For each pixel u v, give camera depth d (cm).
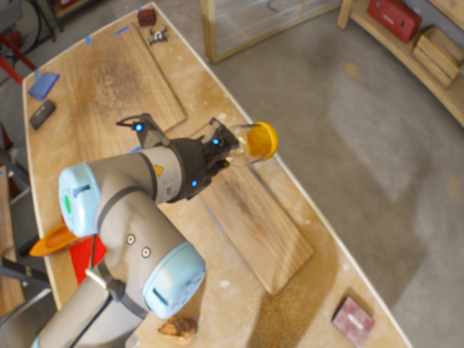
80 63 91.7
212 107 81.5
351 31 221.8
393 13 181.9
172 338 42.7
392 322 52.4
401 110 178.3
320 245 62.0
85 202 20.4
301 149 162.1
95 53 94.0
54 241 60.2
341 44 211.5
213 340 52.6
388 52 210.2
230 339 52.7
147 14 99.1
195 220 65.3
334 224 140.1
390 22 188.9
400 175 153.2
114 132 75.6
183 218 65.5
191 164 32.2
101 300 15.9
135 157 26.9
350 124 171.2
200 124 78.6
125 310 18.0
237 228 62.4
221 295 57.2
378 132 168.4
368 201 145.7
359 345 48.8
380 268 127.7
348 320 51.5
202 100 82.9
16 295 69.2
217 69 194.7
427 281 122.0
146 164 27.3
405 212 141.7
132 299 18.4
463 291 116.7
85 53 94.5
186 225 64.7
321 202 146.2
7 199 85.6
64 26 239.0
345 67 197.6
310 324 53.7
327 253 61.0
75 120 78.4
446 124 173.4
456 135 168.6
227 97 83.3
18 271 65.8
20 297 69.0
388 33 191.9
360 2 213.4
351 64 199.6
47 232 63.0
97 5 253.2
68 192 20.8
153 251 19.3
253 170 71.5
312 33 217.3
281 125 170.4
